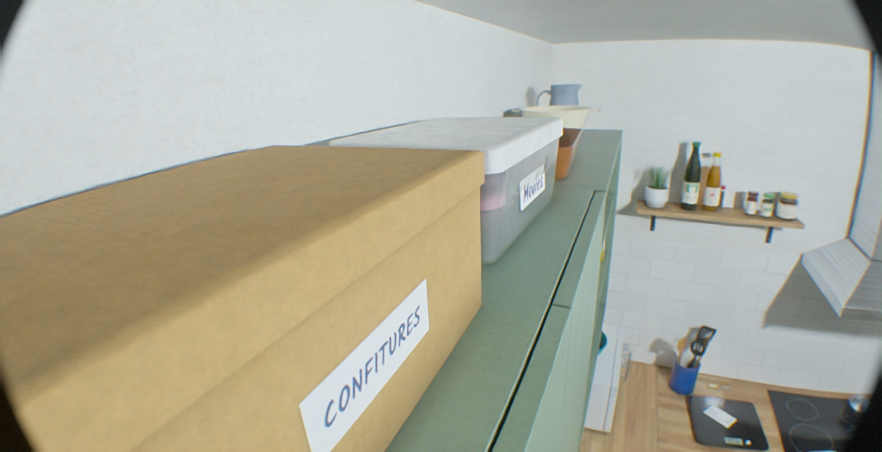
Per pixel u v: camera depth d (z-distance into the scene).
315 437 0.161
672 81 1.641
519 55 1.326
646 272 1.929
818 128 1.442
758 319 1.757
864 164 1.378
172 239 0.157
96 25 0.274
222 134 0.394
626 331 2.065
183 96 0.351
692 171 1.615
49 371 0.077
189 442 0.108
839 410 1.547
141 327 0.096
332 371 0.169
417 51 0.724
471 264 0.322
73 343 0.089
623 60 1.699
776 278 1.673
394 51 0.657
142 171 0.325
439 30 0.793
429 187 0.230
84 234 0.169
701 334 1.898
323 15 0.502
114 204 0.217
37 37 0.236
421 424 0.236
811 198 1.527
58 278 0.125
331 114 0.537
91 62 0.276
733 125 1.587
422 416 0.242
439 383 0.269
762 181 1.599
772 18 0.859
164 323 0.098
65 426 0.074
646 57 1.656
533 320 0.334
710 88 1.585
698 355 1.739
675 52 1.601
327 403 0.167
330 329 0.165
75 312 0.103
